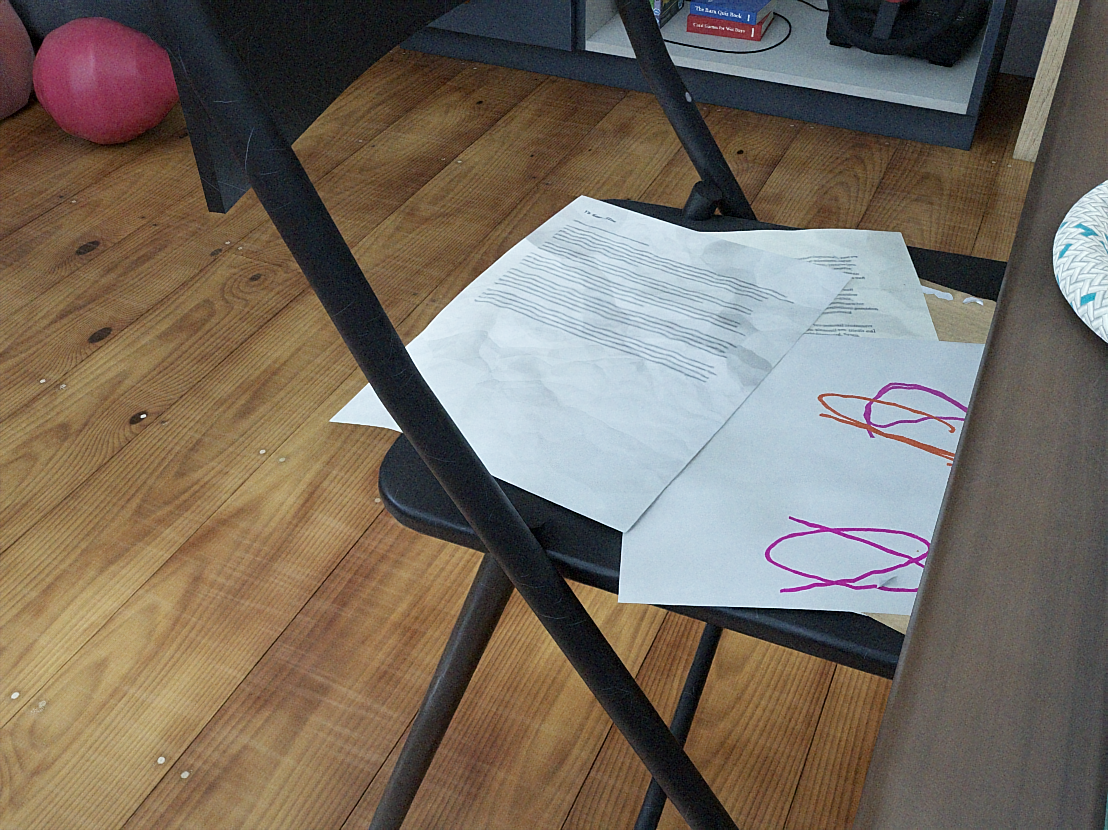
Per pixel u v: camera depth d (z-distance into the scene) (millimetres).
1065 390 177
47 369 1388
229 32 441
